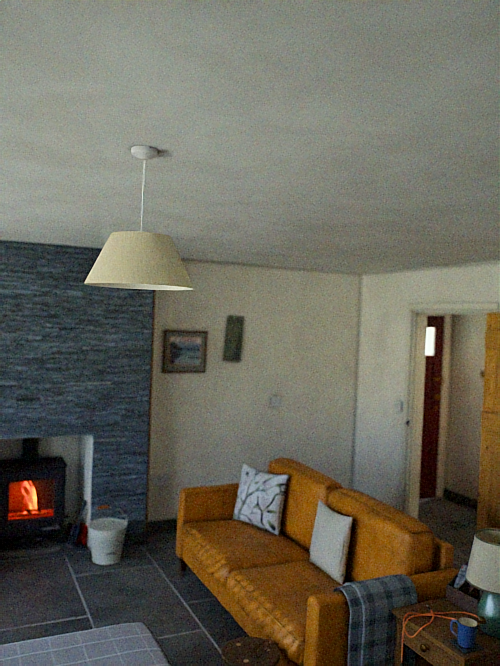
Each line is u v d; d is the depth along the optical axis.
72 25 1.075
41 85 1.367
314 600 2.691
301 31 1.068
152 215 3.081
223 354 5.413
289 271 5.695
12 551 4.619
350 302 6.005
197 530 4.107
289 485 4.170
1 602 3.814
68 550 4.690
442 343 6.545
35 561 4.477
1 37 1.130
